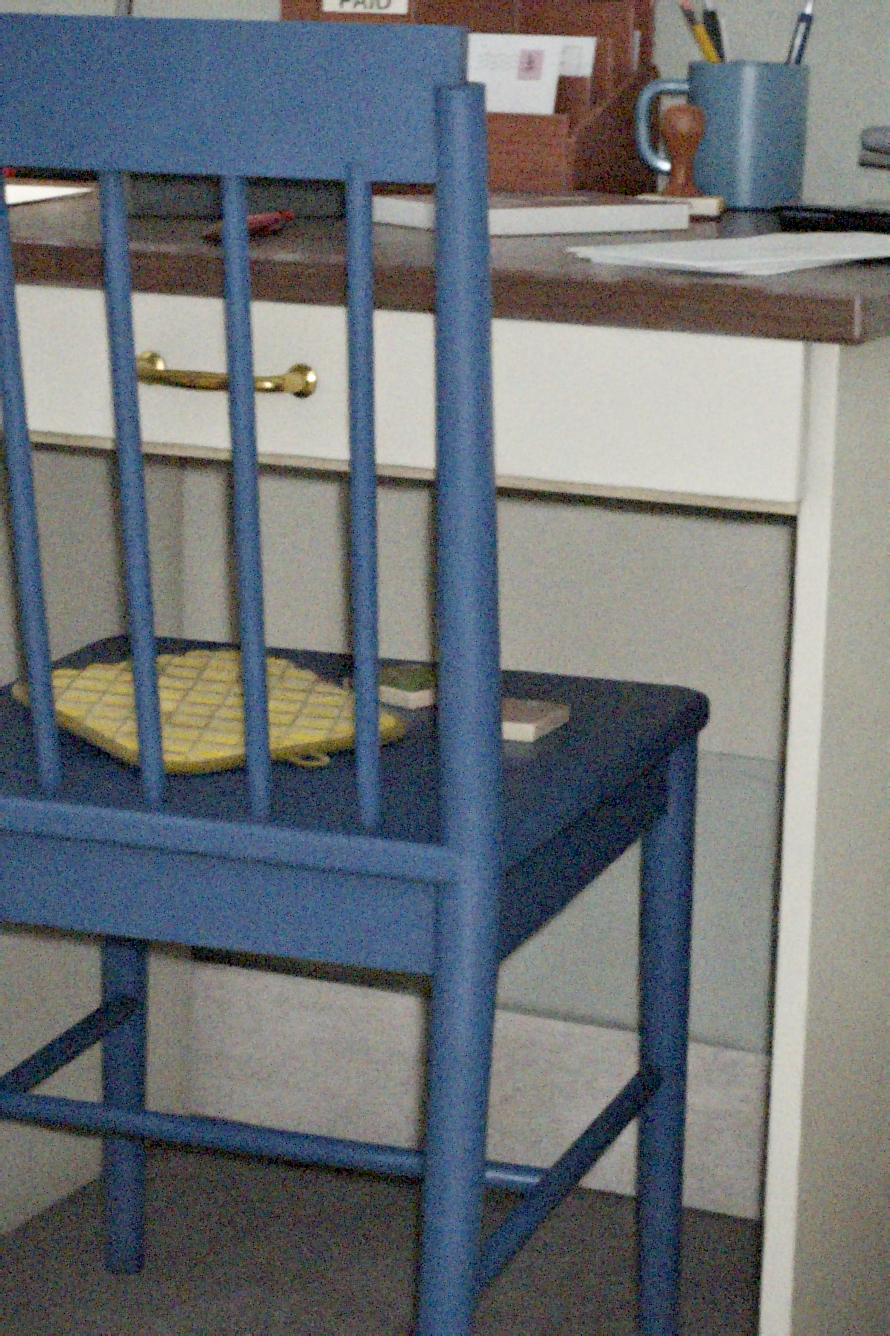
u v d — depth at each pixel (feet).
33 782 6.014
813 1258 6.042
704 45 7.115
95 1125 6.684
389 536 7.945
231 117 5.347
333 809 5.876
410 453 5.886
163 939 5.896
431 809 5.893
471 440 5.407
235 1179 8.177
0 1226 7.755
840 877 5.929
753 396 5.592
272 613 8.122
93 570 7.812
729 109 7.123
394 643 7.993
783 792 7.811
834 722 5.791
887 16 7.361
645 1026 7.012
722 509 7.569
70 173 7.598
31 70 5.434
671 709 6.726
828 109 7.458
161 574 8.115
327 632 8.066
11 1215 7.796
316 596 8.060
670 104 7.616
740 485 5.631
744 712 7.638
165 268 6.010
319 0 7.342
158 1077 8.391
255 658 5.702
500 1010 8.232
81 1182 8.087
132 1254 7.565
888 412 5.881
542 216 6.412
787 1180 5.902
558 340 5.725
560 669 7.817
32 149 5.460
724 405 5.617
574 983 8.140
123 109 5.390
